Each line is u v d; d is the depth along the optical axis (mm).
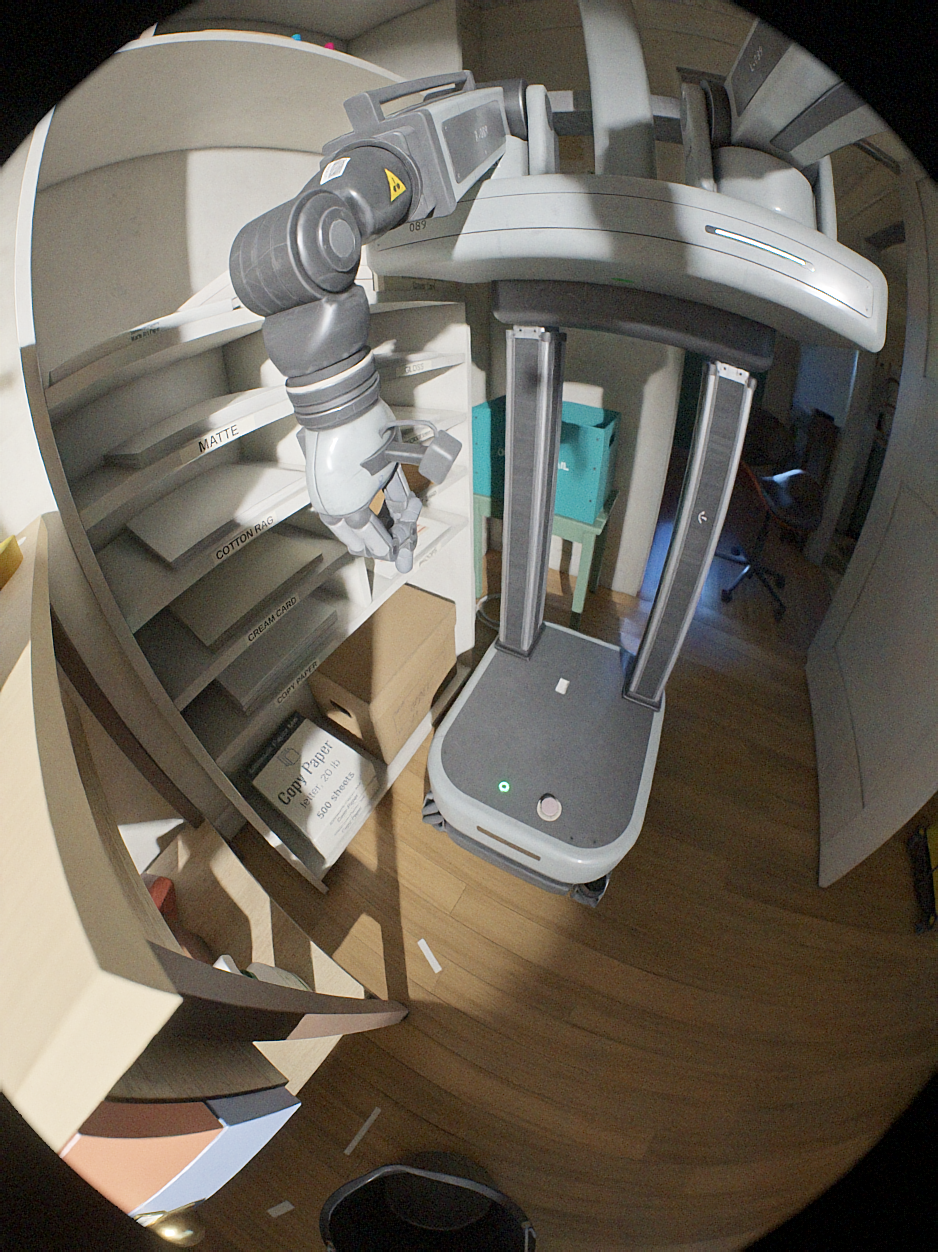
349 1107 415
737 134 103
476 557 1448
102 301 267
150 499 492
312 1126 362
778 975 498
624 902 744
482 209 260
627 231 218
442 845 883
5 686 80
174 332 238
